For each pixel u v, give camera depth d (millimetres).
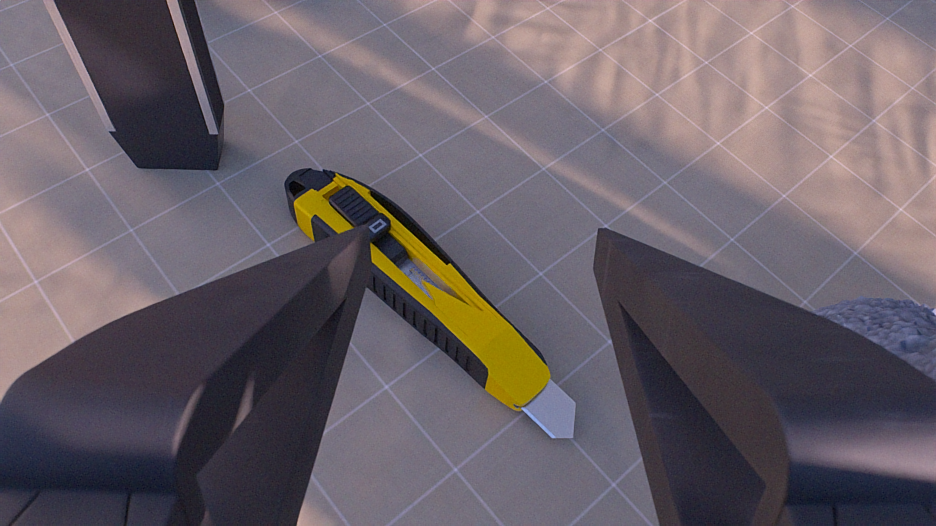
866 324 259
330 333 126
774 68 429
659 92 409
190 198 344
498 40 421
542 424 289
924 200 383
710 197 371
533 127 387
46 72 379
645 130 393
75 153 353
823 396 74
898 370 79
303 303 107
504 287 332
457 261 338
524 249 345
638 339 125
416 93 393
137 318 92
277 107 379
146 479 72
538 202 360
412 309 303
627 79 413
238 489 107
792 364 81
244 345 87
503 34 424
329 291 120
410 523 274
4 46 387
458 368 309
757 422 77
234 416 85
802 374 79
